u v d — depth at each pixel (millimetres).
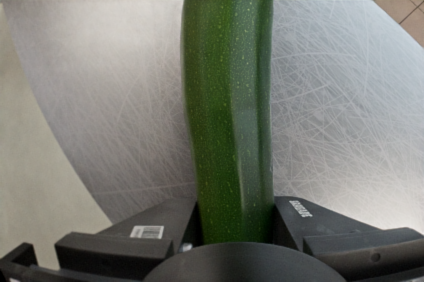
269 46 152
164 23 176
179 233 94
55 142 135
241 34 136
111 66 159
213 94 129
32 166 126
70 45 153
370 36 212
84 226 129
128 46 165
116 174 144
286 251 58
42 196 124
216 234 120
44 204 123
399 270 80
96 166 141
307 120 183
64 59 150
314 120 184
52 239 119
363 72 202
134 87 160
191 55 133
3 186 113
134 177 147
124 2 172
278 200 146
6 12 139
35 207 120
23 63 138
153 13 176
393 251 79
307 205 140
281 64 189
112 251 59
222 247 54
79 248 55
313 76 192
